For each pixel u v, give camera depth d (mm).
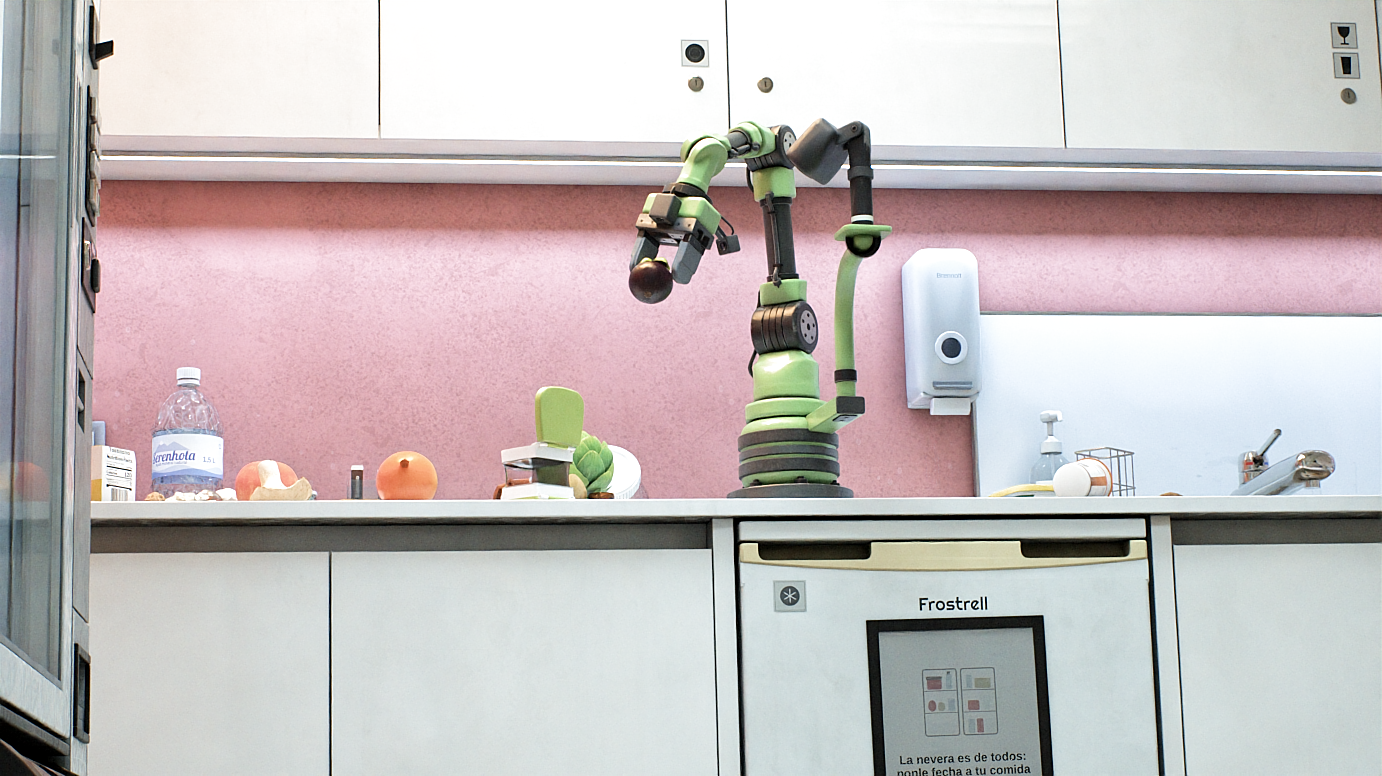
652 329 4025
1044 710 3363
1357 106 3900
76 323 2442
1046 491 3725
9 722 1934
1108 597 3407
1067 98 3839
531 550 3329
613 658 3316
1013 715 3358
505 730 3280
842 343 3485
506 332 3992
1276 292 4176
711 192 4079
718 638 3339
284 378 3933
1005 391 4066
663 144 3845
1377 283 4203
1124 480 4065
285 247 3971
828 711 3328
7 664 1916
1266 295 4173
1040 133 3823
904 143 3791
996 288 4113
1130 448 4076
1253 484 3925
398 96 3701
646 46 3766
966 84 3822
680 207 3472
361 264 3982
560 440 3391
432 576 3304
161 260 3941
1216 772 3394
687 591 3345
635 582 3338
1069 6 3867
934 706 3346
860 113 3791
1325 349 4152
